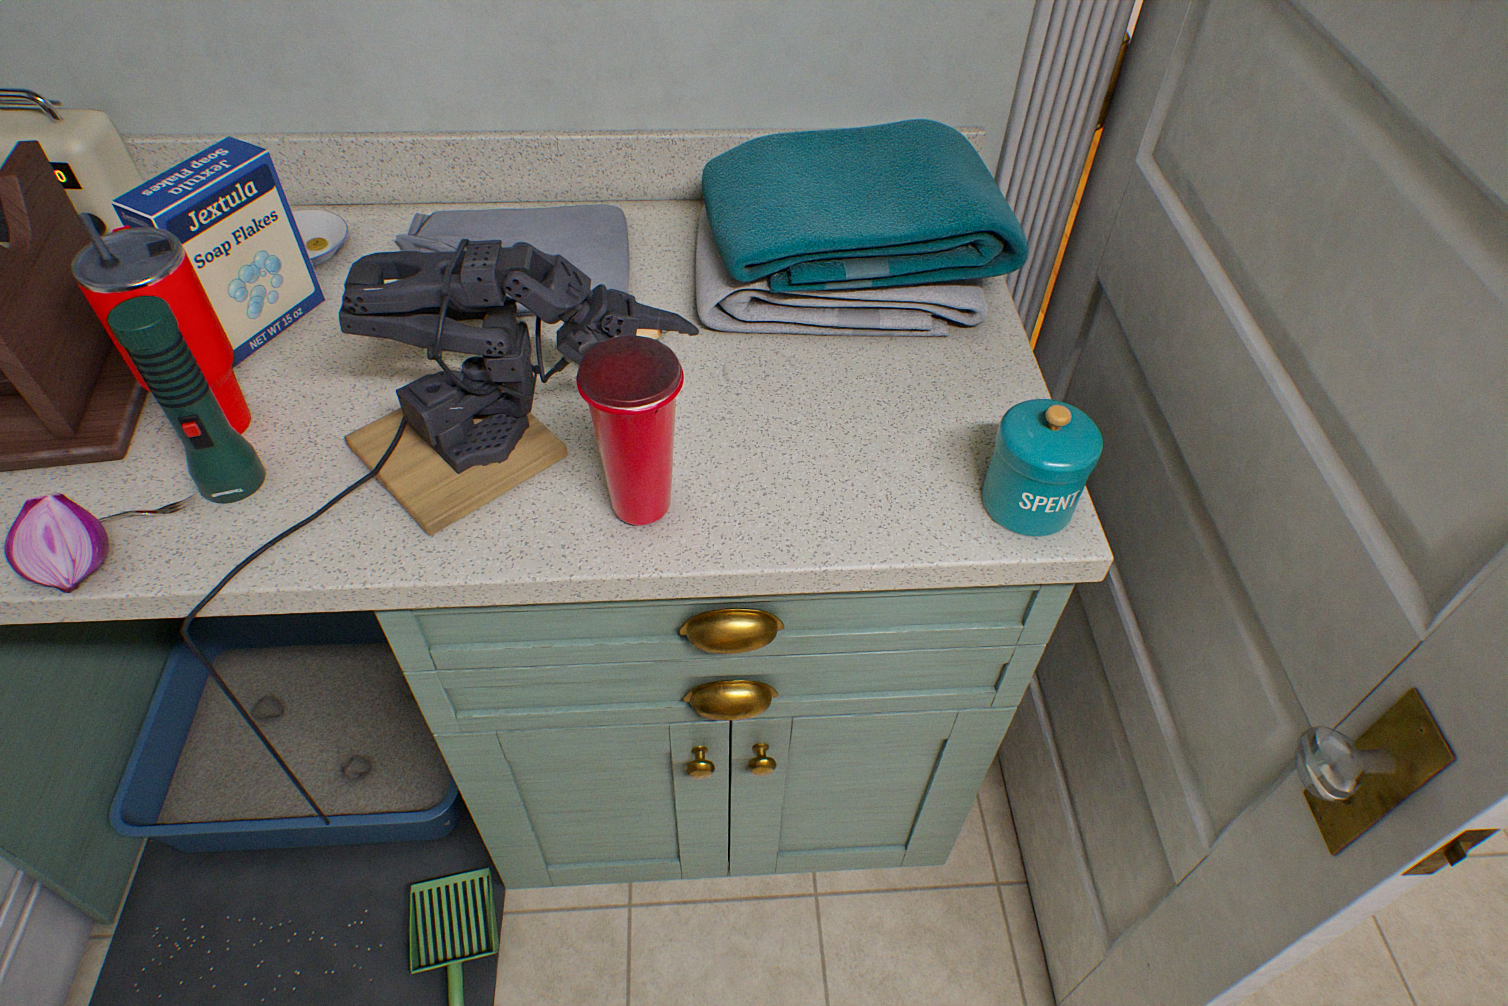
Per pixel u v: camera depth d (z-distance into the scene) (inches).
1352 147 29.99
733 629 36.52
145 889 60.38
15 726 51.20
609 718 42.44
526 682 39.72
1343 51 30.19
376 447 36.26
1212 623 38.87
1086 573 35.02
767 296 41.13
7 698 50.68
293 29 42.40
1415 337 27.50
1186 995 41.25
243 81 43.96
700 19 43.22
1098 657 50.78
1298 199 32.75
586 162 47.20
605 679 39.95
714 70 45.00
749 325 41.95
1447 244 26.25
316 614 67.64
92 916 57.94
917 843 55.82
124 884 60.33
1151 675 44.51
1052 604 37.91
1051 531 34.85
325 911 59.77
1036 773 59.74
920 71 45.68
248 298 39.24
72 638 56.09
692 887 61.45
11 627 51.14
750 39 44.03
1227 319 37.02
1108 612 48.54
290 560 33.46
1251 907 36.13
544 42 43.53
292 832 59.37
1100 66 45.40
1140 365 44.52
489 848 52.30
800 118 47.05
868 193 40.97
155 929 58.83
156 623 64.83
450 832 63.25
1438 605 27.17
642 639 38.17
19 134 40.24
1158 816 43.54
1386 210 28.56
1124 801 47.48
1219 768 38.55
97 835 57.81
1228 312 37.00
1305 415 32.77
